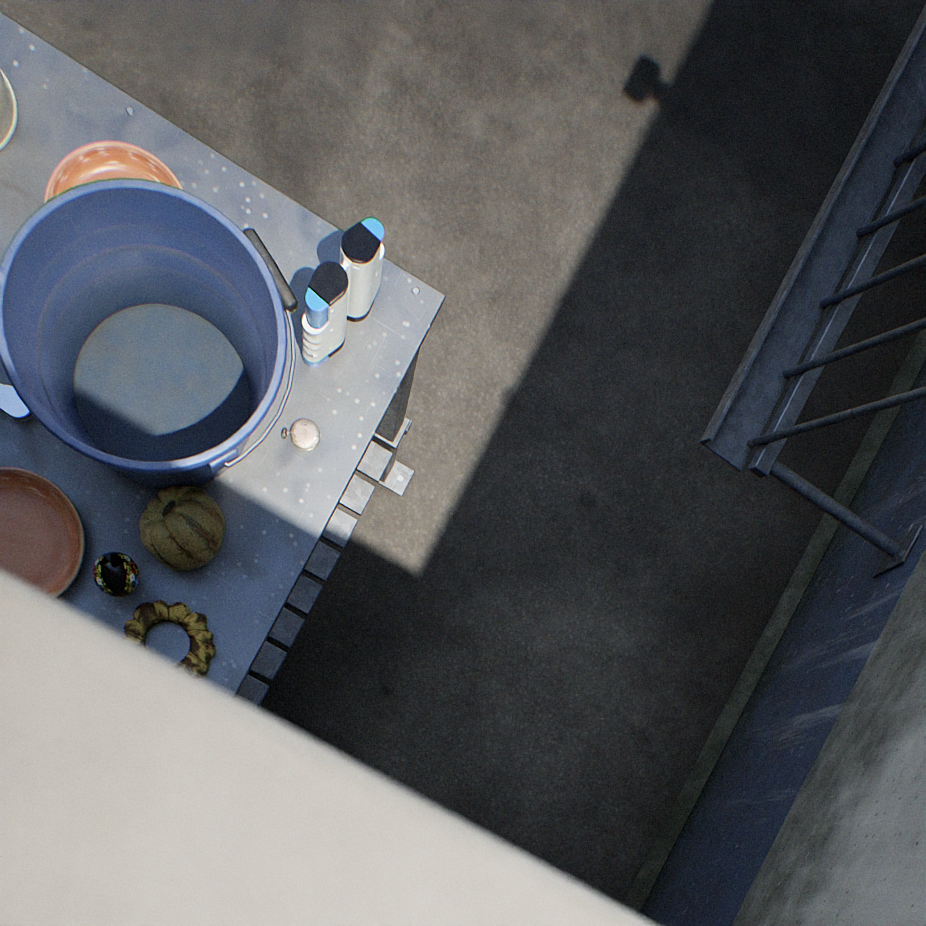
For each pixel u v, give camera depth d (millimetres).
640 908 2738
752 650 2804
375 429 1930
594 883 2757
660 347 2783
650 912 2658
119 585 1809
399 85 2718
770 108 2816
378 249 1756
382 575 2705
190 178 1900
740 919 2126
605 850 2760
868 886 1724
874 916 1661
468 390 2731
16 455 1866
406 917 453
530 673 2743
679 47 2792
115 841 441
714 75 2801
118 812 441
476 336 2734
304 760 449
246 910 446
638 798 2770
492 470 2736
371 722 2700
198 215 1663
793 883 1984
